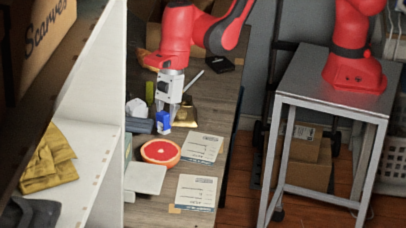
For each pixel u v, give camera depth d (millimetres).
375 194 3576
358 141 3759
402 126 3584
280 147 3466
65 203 1547
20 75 1174
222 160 2258
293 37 3625
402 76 3266
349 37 2571
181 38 2151
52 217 1454
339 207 3484
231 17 2147
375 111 2546
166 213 2053
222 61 2692
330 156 3515
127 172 2101
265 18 3592
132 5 2702
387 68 2784
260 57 3707
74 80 1727
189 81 2605
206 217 2050
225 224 3344
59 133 1712
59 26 1327
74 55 1312
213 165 2236
